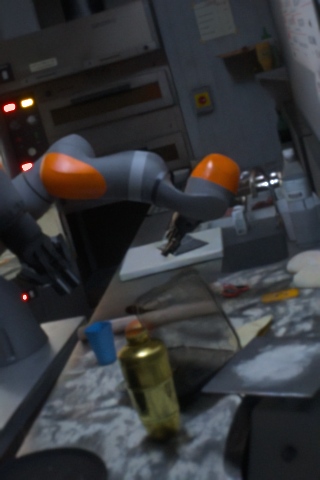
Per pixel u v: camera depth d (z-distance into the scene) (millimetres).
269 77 3695
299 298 2018
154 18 4037
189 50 4105
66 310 4055
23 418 1918
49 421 1701
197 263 2597
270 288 2154
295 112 3446
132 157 2014
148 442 1486
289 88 3791
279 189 3388
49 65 4051
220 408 1542
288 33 2579
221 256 2584
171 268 2604
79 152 2031
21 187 2106
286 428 1132
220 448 1393
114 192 2014
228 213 3326
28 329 2262
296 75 3028
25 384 2028
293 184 2394
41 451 1552
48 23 5277
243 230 2787
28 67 4068
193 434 1470
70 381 1891
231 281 2309
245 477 1256
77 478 1425
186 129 4302
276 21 3690
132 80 4223
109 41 3988
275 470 1167
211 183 1965
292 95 4049
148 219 3512
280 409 1137
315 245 2433
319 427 1114
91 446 1534
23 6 4257
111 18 3963
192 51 4105
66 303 4059
